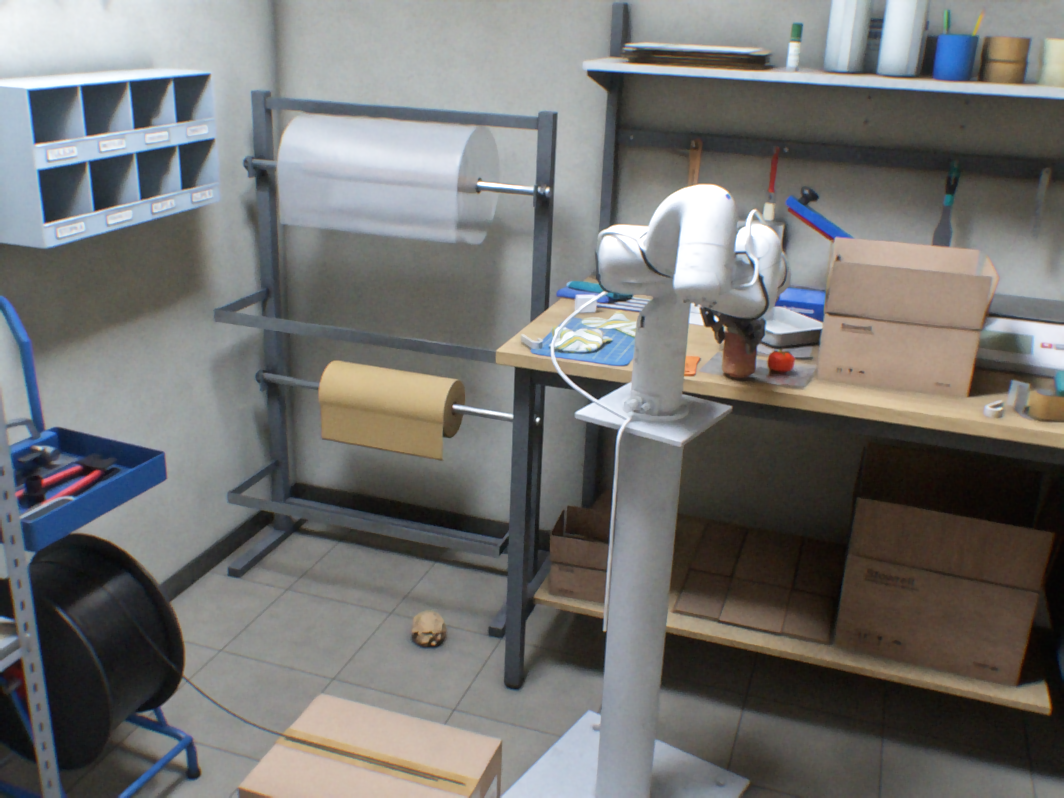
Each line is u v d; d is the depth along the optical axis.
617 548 2.073
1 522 1.662
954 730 2.584
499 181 2.998
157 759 2.381
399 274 3.197
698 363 2.299
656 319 1.888
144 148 2.363
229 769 2.360
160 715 2.312
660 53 2.565
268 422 3.353
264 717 2.531
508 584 2.568
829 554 2.901
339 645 2.820
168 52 2.641
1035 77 2.485
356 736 2.062
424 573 3.185
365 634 2.872
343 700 2.164
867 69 2.506
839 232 2.557
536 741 2.487
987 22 2.480
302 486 3.568
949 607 2.370
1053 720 2.635
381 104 3.039
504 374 3.191
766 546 2.929
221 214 2.952
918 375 2.172
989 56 2.314
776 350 2.254
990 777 2.430
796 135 2.699
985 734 2.574
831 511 2.995
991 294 2.097
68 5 2.308
